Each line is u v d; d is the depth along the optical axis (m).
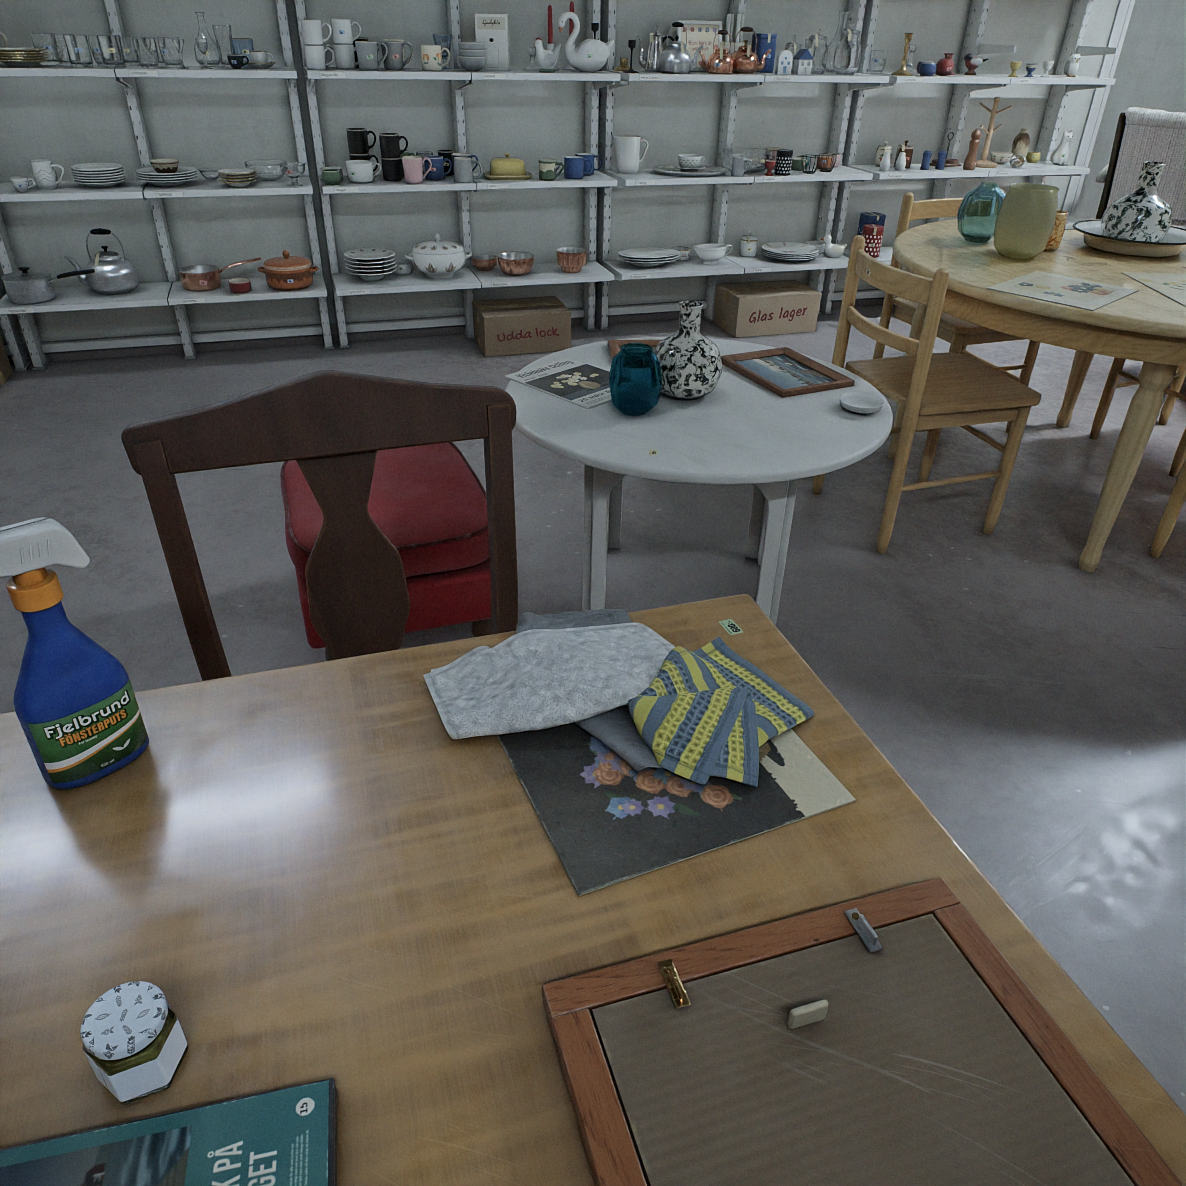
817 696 0.861
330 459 1.062
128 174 3.606
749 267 4.218
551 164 3.728
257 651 2.165
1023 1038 0.554
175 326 3.945
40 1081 0.537
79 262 3.711
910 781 1.844
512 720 0.788
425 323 4.234
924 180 4.666
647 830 0.711
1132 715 2.038
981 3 4.205
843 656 2.203
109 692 0.722
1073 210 5.020
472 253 4.168
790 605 2.390
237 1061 0.550
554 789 0.746
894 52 4.280
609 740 0.783
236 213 3.792
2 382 3.622
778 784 0.757
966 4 4.267
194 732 0.798
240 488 2.895
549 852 0.693
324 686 0.856
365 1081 0.542
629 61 3.950
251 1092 0.535
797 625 2.311
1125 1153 0.498
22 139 3.445
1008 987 0.582
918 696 2.078
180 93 3.521
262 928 0.630
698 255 4.228
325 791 0.742
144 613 2.289
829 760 0.787
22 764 0.760
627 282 4.465
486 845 0.697
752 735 0.786
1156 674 2.171
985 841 1.713
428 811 0.726
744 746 0.773
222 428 1.001
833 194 4.450
